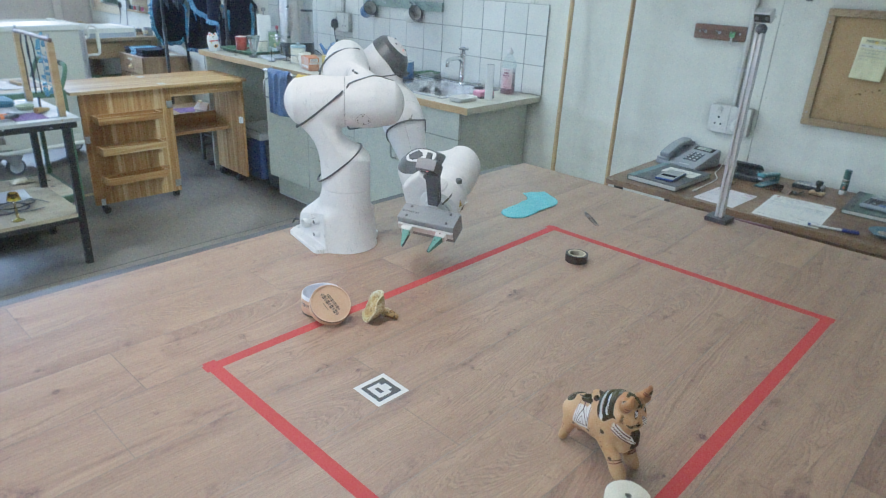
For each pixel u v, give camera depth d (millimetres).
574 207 1843
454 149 1455
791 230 2182
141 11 6303
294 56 4149
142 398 957
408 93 1649
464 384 1023
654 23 2945
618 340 1170
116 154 3876
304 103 1349
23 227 3107
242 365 1045
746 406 1003
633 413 806
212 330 1141
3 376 993
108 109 3874
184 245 3645
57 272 3268
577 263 1469
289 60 4286
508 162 3554
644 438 922
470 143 3265
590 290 1353
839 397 1037
